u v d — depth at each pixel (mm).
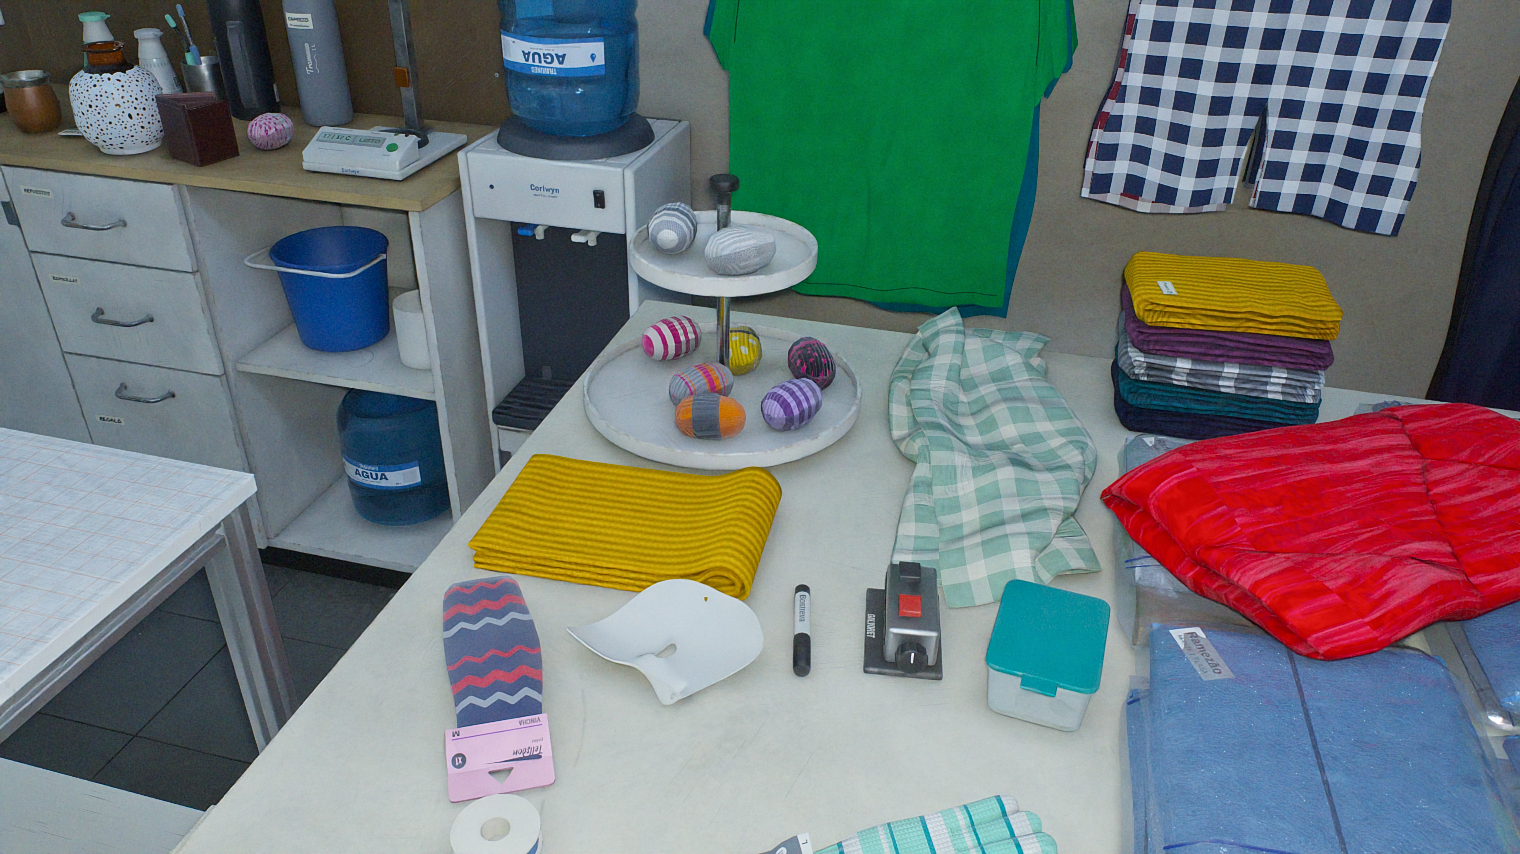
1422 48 1480
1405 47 1484
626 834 912
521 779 951
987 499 1273
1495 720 1030
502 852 869
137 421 2191
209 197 1963
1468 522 1117
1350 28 1484
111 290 2038
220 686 2070
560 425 1483
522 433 2100
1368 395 1601
